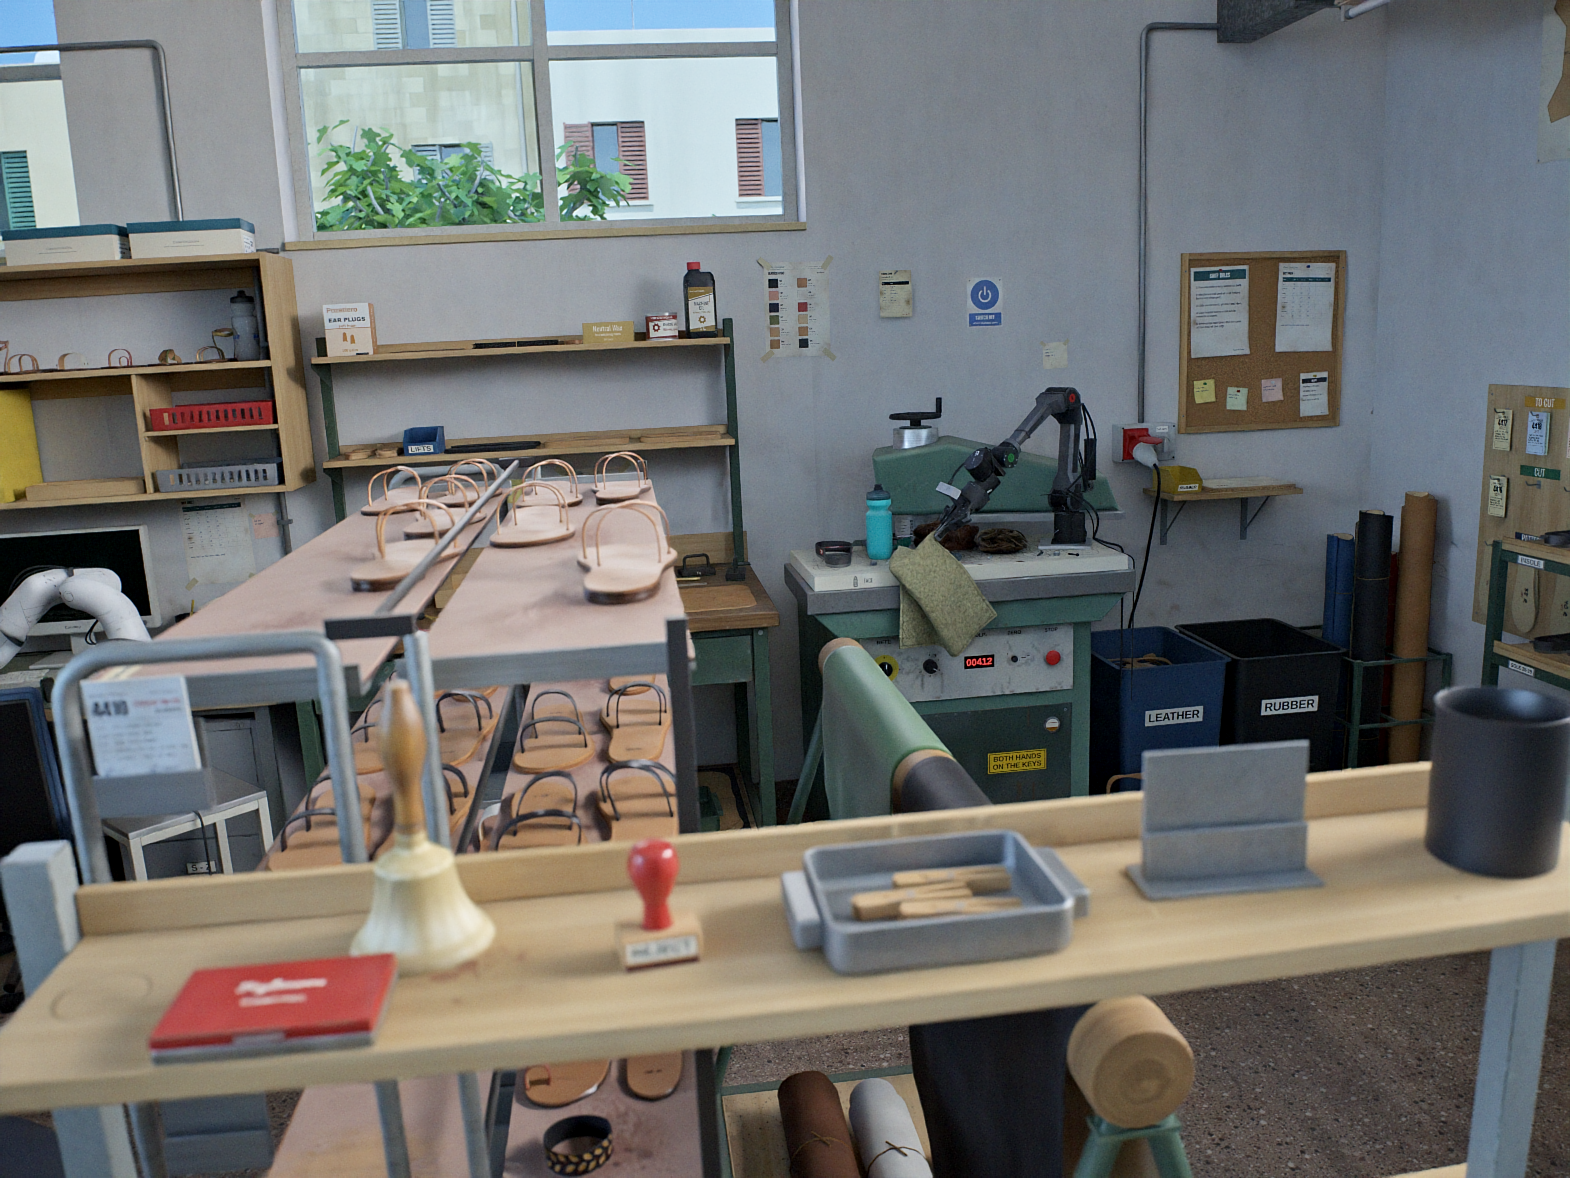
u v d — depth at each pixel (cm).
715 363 381.1
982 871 73.3
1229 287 397.2
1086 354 396.5
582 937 69.8
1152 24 375.6
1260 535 417.8
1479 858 71.5
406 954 66.3
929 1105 144.9
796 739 410.0
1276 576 421.8
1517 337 342.1
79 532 347.9
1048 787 337.6
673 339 359.6
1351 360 409.4
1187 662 394.7
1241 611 422.6
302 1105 125.9
